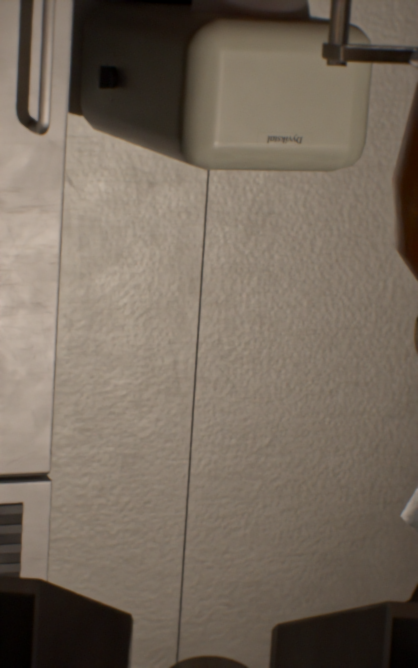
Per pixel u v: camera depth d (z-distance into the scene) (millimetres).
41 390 2422
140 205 3111
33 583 199
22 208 2357
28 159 2345
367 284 3293
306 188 3210
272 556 3351
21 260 2372
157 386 3197
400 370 3356
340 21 681
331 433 3336
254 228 3193
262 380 3264
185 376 3211
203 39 2509
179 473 3249
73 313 3113
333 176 3222
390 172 3259
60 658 215
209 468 3267
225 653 3363
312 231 3232
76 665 224
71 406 3150
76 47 3011
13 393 2409
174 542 3276
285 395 3287
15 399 2412
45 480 2457
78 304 3113
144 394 3192
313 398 3307
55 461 3163
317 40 2557
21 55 2312
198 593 3316
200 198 3146
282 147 2571
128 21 2747
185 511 3270
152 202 3117
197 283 3179
